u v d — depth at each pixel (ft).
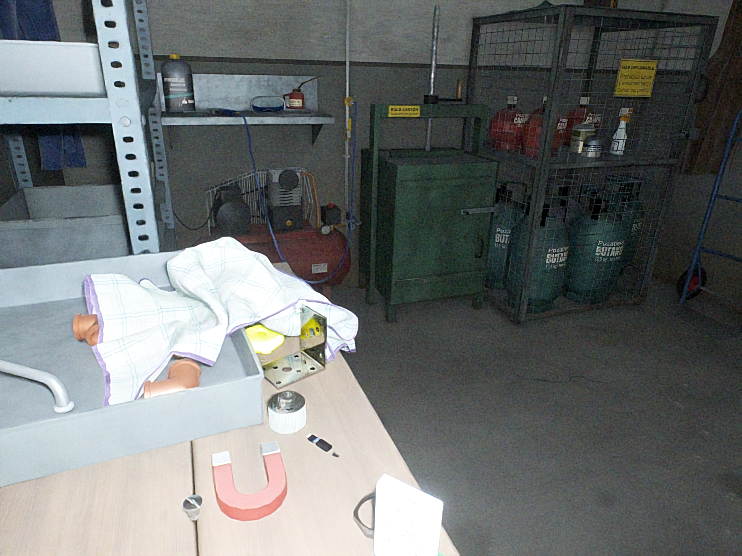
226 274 1.966
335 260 7.881
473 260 8.344
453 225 7.957
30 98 2.218
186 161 7.792
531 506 4.818
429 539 0.937
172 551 1.046
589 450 5.559
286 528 1.104
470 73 8.743
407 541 0.972
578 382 6.785
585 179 10.571
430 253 8.006
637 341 7.879
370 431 1.407
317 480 1.235
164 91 7.064
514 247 8.481
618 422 6.022
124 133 2.385
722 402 6.447
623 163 7.693
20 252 3.851
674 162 8.041
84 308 2.058
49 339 1.821
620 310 8.909
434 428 5.836
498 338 7.857
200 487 1.206
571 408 6.252
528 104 9.452
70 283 2.120
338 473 1.258
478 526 4.590
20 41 2.234
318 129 7.873
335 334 1.714
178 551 1.047
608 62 9.704
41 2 5.496
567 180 9.907
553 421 6.008
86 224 4.169
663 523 4.673
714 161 8.898
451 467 5.267
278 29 7.545
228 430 1.388
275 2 7.398
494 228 9.140
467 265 8.341
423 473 5.179
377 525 1.006
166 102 7.118
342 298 9.084
